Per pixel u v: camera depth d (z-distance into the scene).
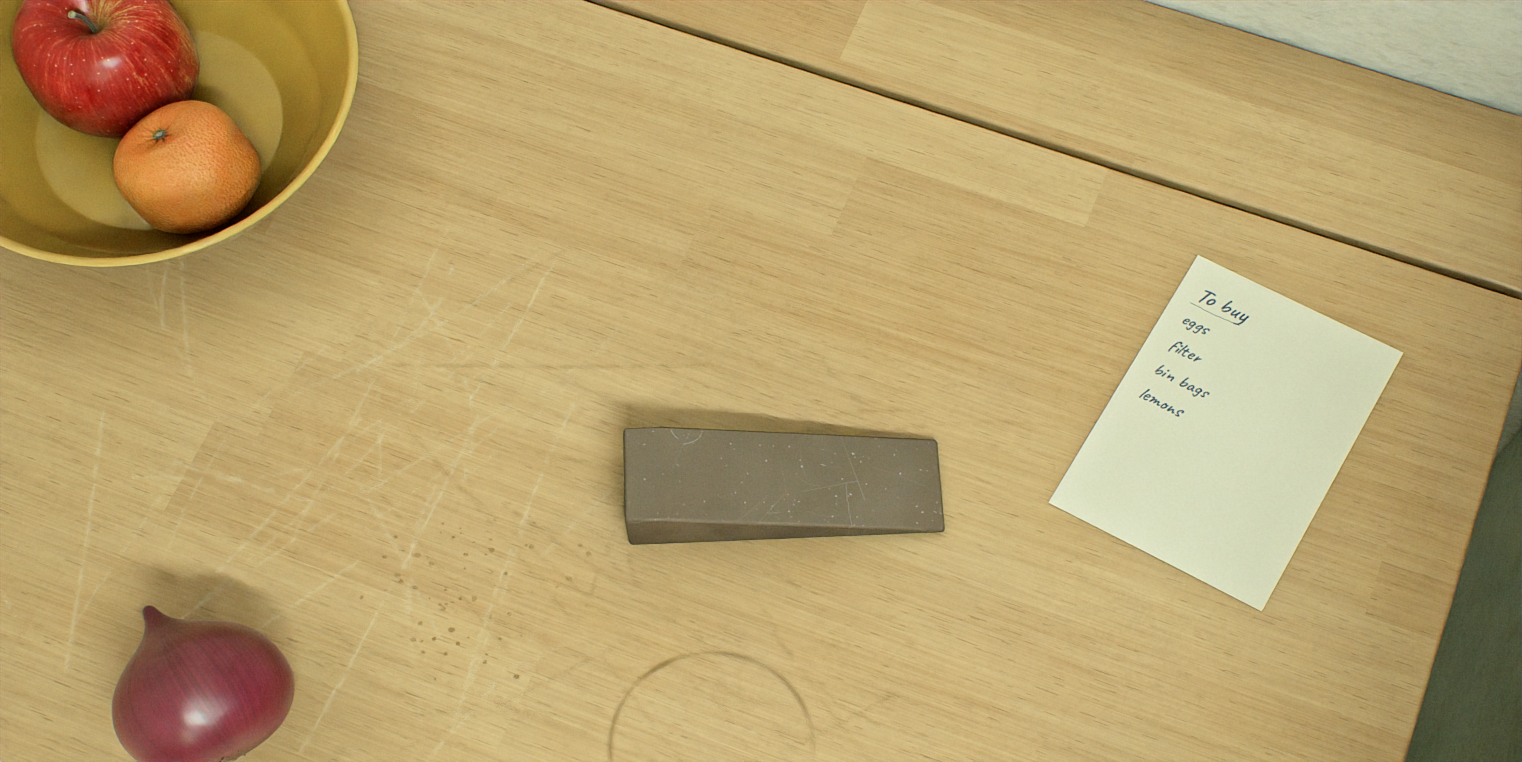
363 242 0.871
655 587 0.810
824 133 0.892
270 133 0.883
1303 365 0.848
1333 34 0.898
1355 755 0.783
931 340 0.853
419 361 0.849
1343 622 0.804
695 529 0.801
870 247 0.870
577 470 0.830
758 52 0.913
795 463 0.813
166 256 0.810
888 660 0.798
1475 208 0.877
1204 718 0.789
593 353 0.850
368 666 0.797
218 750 0.738
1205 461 0.830
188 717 0.728
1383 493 0.826
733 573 0.812
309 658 0.798
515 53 0.909
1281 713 0.790
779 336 0.853
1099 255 0.868
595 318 0.857
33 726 0.788
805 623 0.804
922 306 0.859
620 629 0.803
